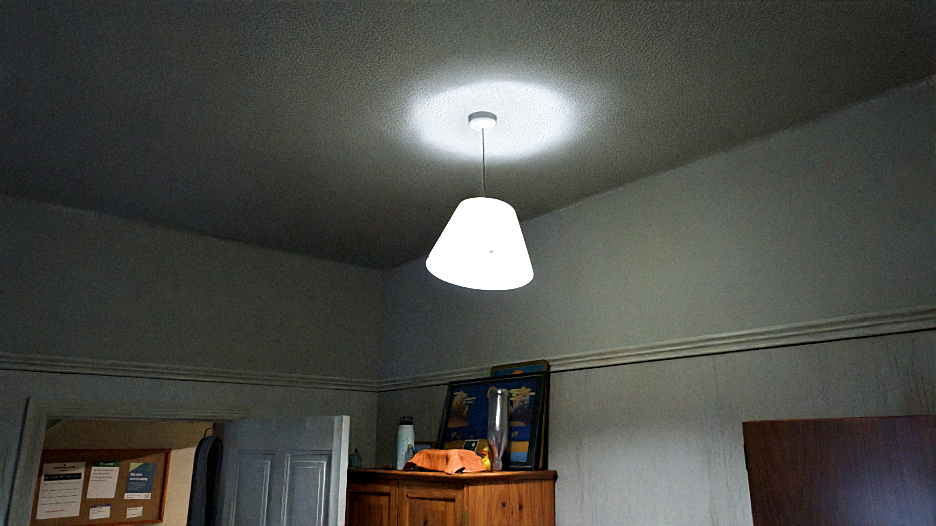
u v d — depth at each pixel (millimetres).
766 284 2044
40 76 1776
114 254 2811
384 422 3455
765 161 2119
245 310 3150
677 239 2314
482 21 1554
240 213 2820
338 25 1566
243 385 3070
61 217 2704
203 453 3098
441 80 1803
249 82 1809
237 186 2529
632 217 2479
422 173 2415
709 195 2250
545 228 2816
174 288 2949
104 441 3917
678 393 2204
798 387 1917
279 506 2655
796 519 1172
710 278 2191
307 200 2675
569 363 2561
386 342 3575
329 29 1581
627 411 2342
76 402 2589
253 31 1588
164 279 2928
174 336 2907
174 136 2121
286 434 2725
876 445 1099
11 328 2513
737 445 2022
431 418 3166
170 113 1975
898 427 1080
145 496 3993
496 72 1766
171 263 2963
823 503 1144
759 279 2064
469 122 1994
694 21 1557
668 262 2325
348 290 3562
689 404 2167
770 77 1795
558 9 1512
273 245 3268
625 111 1974
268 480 2747
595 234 2600
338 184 2513
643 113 1986
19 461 2429
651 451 2241
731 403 2060
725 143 2185
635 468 2276
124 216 2850
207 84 1819
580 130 2091
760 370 2010
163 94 1869
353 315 3551
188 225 2970
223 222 2932
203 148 2207
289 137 2131
